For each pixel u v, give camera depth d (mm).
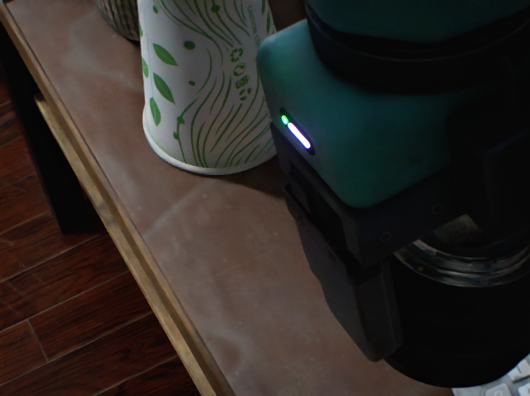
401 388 556
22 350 1505
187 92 595
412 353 432
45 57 694
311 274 594
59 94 678
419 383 556
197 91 593
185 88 594
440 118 343
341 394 558
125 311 1516
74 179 1522
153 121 632
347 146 337
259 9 576
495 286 409
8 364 1496
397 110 337
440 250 413
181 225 619
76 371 1479
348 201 354
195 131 614
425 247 414
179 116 610
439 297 411
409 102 337
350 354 569
